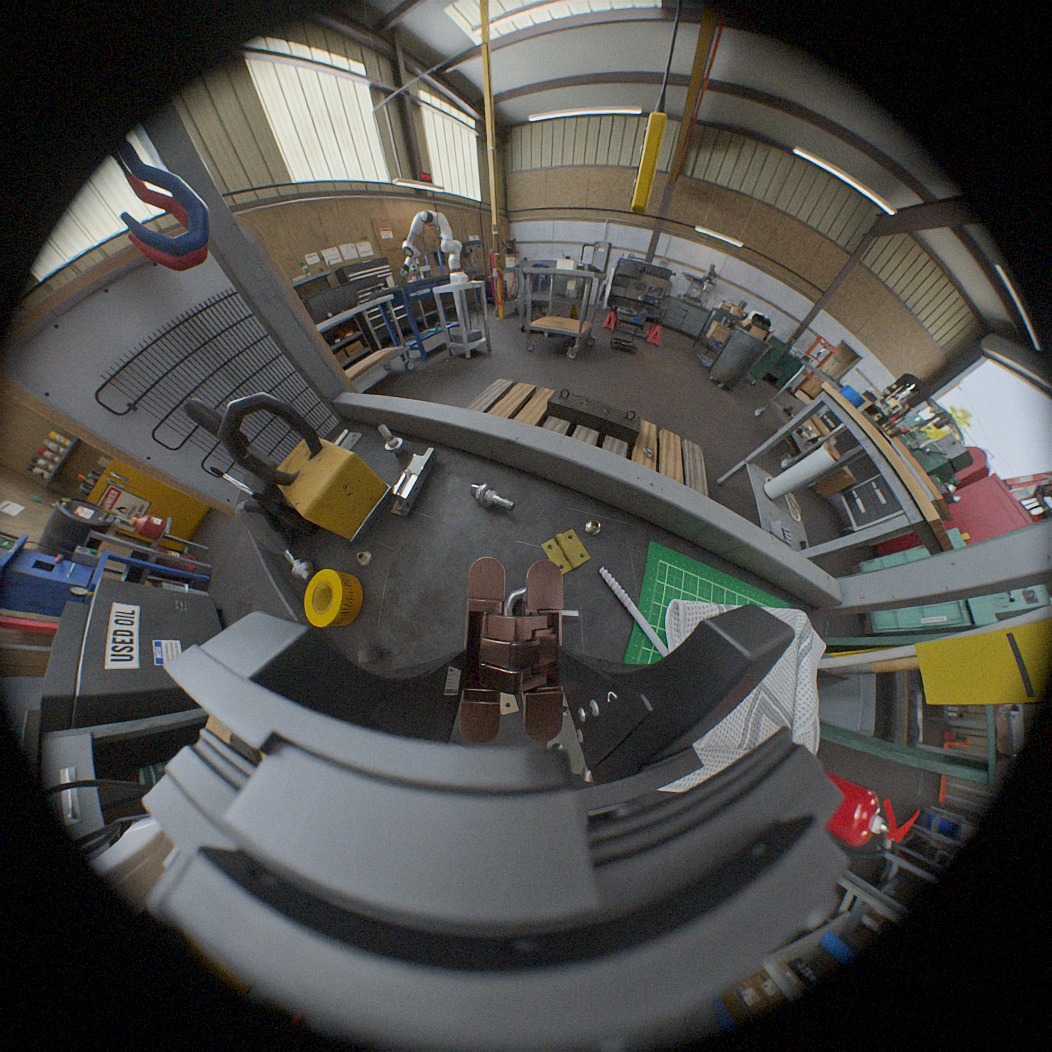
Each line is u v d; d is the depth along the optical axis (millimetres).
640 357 1948
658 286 1692
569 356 1706
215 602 606
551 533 211
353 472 169
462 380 1522
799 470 476
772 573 155
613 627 167
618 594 173
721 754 89
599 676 55
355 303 872
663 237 1905
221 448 192
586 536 209
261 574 739
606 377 1567
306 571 170
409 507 214
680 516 178
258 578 726
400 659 153
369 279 825
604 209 1816
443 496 233
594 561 197
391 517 221
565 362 1698
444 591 184
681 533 199
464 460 259
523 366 1633
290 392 307
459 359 1780
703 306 2793
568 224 2396
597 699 53
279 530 169
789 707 88
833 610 113
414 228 692
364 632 161
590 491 221
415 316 2787
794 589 147
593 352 1893
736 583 174
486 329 1634
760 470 750
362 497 191
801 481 480
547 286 4142
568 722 127
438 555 201
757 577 177
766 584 171
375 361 1378
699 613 152
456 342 1702
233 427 76
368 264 1357
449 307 3000
